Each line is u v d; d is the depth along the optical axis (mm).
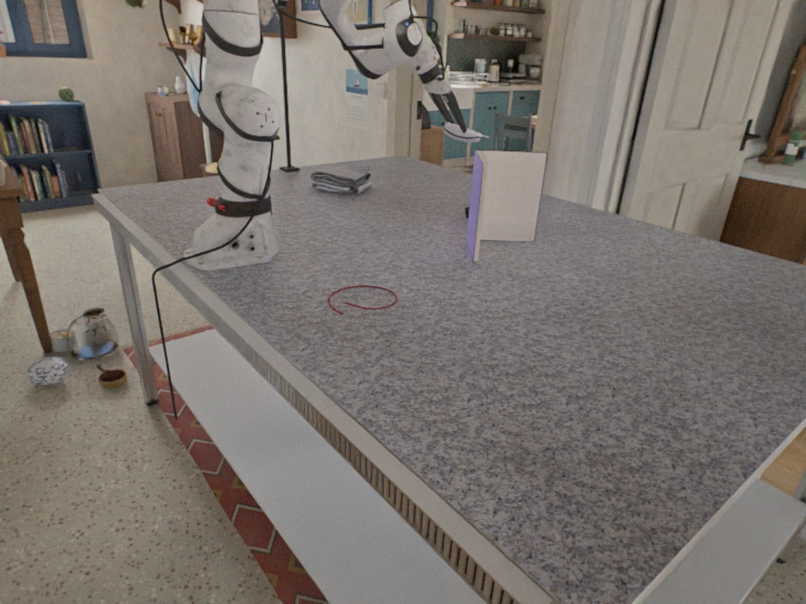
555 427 777
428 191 1974
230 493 1758
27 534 1597
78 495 1735
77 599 1422
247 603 1428
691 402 846
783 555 1593
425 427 765
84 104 4261
